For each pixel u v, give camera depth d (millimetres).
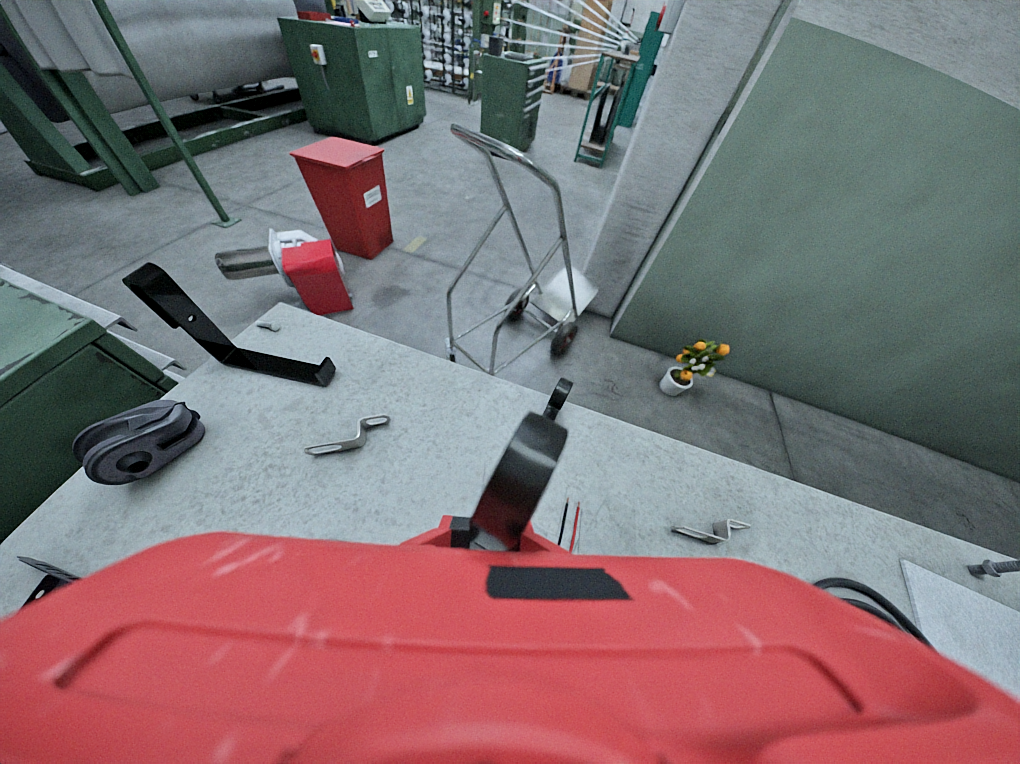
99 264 1590
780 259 1168
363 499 254
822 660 53
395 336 1557
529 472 77
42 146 1826
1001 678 220
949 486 1466
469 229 2315
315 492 252
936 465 1543
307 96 2896
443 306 1744
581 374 1574
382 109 3003
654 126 1103
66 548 200
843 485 1382
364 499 255
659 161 1184
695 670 53
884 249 1015
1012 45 572
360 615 58
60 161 1898
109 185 2085
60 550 199
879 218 956
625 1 7474
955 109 704
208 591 59
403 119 3353
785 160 936
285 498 246
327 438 282
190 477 244
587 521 269
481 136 638
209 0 2172
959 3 567
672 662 55
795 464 1418
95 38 1226
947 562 286
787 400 1676
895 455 1543
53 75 1466
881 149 829
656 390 1580
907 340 1221
